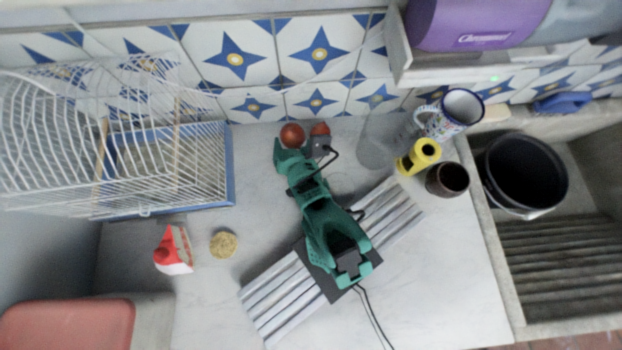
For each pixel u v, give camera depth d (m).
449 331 0.492
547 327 0.496
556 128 0.718
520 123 0.660
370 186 0.586
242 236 0.545
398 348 0.481
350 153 0.613
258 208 0.565
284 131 0.456
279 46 0.397
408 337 0.487
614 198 0.743
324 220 0.320
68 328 0.340
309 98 0.547
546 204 0.603
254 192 0.577
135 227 0.547
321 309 0.501
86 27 0.338
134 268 0.520
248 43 0.385
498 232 0.737
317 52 0.417
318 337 0.485
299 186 0.409
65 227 0.475
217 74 0.446
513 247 0.678
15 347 0.332
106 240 0.538
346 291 0.470
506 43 0.291
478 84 0.554
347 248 0.274
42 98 0.410
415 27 0.297
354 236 0.285
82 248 0.508
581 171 0.826
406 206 0.531
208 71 0.436
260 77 0.464
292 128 0.455
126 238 0.540
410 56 0.300
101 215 0.513
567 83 0.585
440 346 0.483
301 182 0.384
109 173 0.551
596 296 0.557
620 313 0.508
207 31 0.357
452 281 0.522
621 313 0.508
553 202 0.602
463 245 0.546
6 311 0.342
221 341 0.480
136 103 0.458
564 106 0.626
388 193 0.540
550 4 0.258
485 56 0.339
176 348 0.475
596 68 0.535
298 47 0.402
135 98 0.488
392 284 0.518
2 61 0.372
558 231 0.724
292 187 0.395
